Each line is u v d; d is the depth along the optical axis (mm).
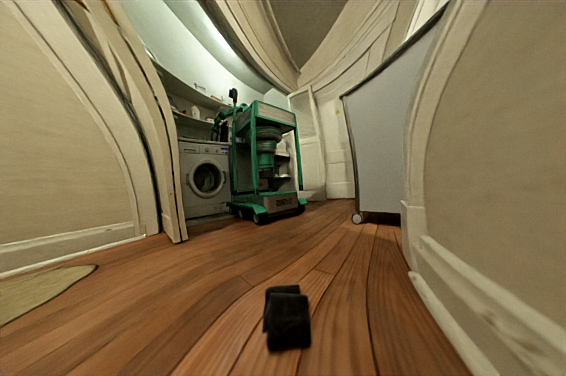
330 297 264
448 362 215
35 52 716
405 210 316
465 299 193
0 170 650
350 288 283
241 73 2237
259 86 2562
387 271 329
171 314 277
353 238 579
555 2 178
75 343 300
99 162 723
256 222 982
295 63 2135
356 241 550
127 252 611
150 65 593
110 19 567
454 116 227
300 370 186
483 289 186
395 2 1500
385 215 850
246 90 2495
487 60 214
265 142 1123
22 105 680
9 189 653
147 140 828
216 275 366
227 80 2180
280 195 1077
